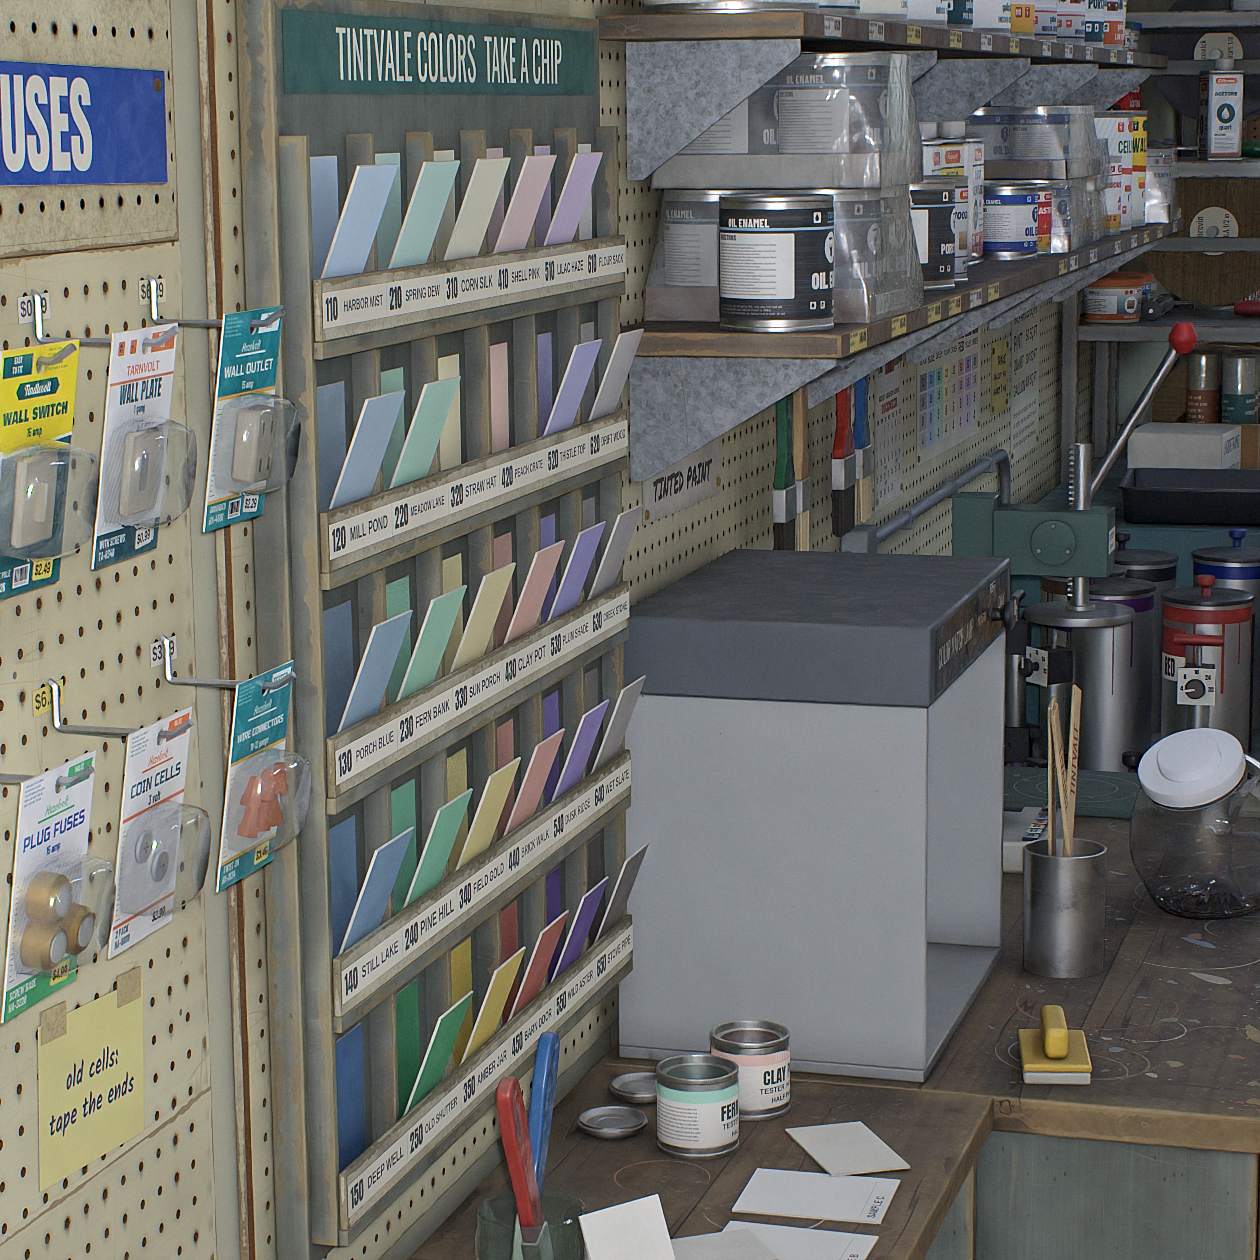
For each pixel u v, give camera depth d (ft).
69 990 5.874
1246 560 14.876
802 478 11.100
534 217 7.917
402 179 7.239
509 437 8.086
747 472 10.967
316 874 6.788
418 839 7.527
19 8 5.524
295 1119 6.881
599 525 8.380
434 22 7.403
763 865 9.186
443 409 7.207
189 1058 6.429
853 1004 9.178
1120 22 15.879
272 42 6.459
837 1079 9.199
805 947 9.192
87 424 5.852
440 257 7.500
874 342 9.354
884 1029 9.163
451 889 7.532
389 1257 7.804
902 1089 9.100
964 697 10.358
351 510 6.782
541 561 7.928
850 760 9.048
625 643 9.178
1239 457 17.649
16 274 5.552
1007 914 11.055
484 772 7.898
